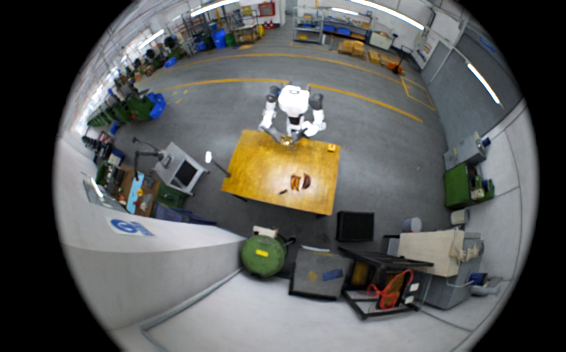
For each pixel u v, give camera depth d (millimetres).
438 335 291
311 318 895
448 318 429
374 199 2390
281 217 2319
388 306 830
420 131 2863
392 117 2943
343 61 3623
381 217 2297
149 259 405
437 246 988
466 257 701
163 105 3114
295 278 1275
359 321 845
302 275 1284
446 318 448
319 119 1447
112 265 185
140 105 2497
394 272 899
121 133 3119
